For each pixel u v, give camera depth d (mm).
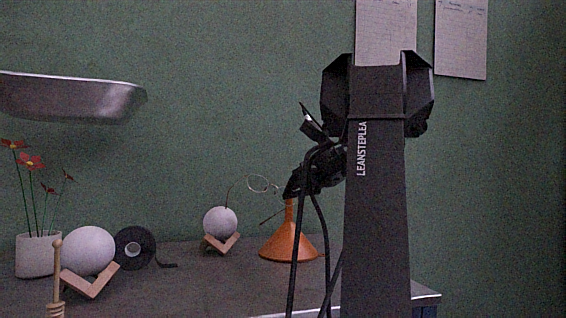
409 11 1175
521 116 1346
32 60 850
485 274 1297
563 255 1417
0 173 833
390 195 242
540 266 1381
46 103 611
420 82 312
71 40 875
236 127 1005
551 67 1388
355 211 241
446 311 1243
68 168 875
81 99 623
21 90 591
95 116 647
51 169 864
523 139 1350
